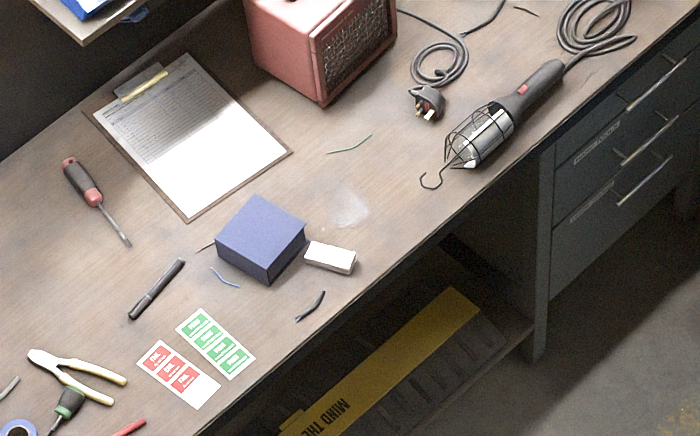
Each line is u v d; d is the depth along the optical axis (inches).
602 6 125.10
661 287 152.63
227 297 113.49
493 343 141.74
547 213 130.92
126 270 115.21
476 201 117.11
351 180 118.02
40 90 119.71
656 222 156.47
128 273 115.07
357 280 113.53
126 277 114.91
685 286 152.51
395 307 144.28
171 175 119.06
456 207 116.19
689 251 154.50
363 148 119.45
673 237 155.45
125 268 115.31
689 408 145.79
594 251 143.15
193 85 123.35
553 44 123.42
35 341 112.61
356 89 122.36
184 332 112.12
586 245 140.97
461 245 156.57
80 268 115.56
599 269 154.13
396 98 121.67
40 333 112.93
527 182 127.81
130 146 120.73
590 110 121.78
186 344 111.72
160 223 117.14
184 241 116.19
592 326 150.94
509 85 121.63
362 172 118.33
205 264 115.05
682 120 139.83
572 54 122.80
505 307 144.20
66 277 115.23
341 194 117.41
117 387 110.29
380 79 122.71
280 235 113.33
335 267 113.46
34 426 108.26
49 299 114.35
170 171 119.26
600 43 122.35
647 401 146.46
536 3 125.67
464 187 117.05
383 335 142.18
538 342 146.58
